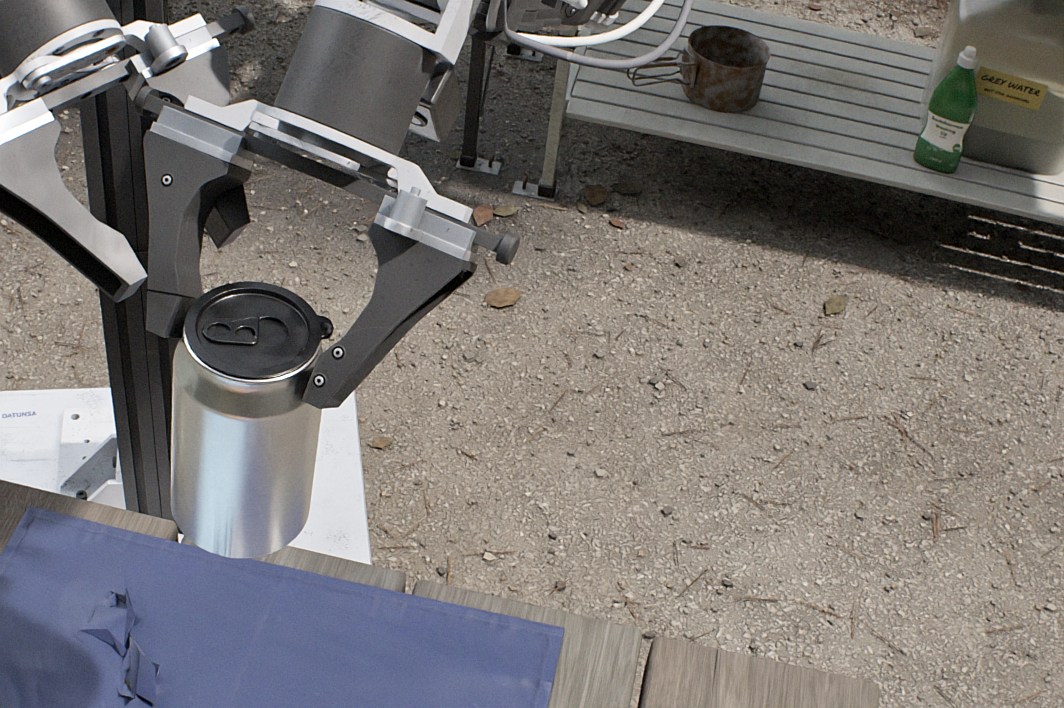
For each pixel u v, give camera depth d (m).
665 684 0.877
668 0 2.710
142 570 0.899
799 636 1.877
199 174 0.602
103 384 2.085
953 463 2.136
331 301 2.262
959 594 1.953
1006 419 2.214
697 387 2.200
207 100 0.630
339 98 0.573
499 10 0.615
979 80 2.315
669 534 1.983
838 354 2.288
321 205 2.436
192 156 0.602
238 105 0.605
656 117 2.405
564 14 0.717
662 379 2.206
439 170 2.533
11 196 0.603
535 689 0.865
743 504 2.036
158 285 0.607
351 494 1.335
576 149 2.627
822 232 2.520
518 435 2.091
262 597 0.894
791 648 1.862
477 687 0.862
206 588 0.895
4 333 2.143
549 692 0.864
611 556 1.946
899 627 1.902
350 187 0.597
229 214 0.624
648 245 2.441
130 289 0.606
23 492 0.936
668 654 0.894
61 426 1.360
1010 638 1.904
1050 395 2.270
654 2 0.712
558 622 0.904
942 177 2.369
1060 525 2.062
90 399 1.390
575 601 1.885
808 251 2.471
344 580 0.910
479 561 1.918
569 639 0.895
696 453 2.099
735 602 1.908
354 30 0.570
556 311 2.295
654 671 0.884
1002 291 2.454
